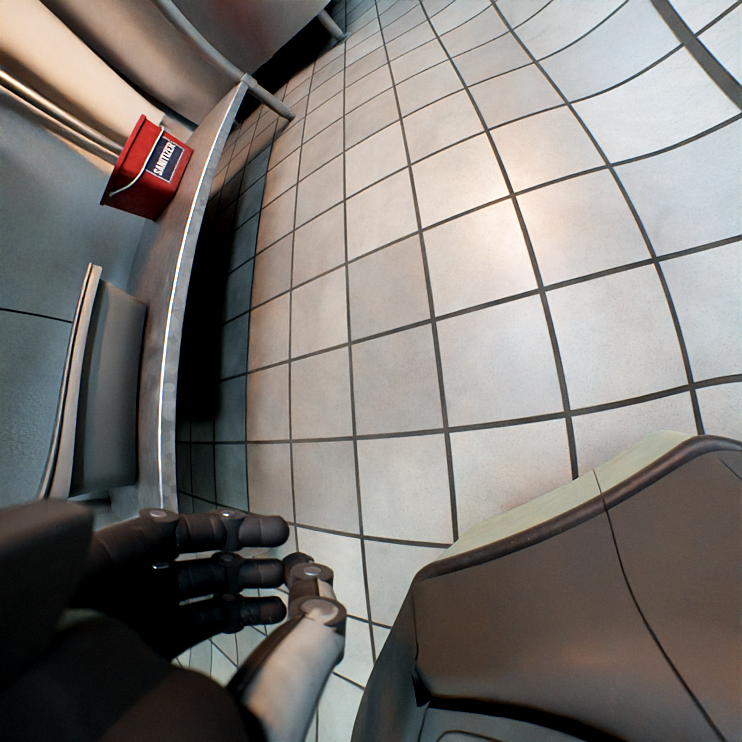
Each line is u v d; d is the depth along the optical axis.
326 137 0.716
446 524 0.375
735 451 0.110
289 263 0.671
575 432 0.316
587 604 0.105
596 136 0.347
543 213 0.383
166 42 0.755
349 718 0.369
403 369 0.458
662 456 0.143
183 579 0.092
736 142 0.255
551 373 0.345
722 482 0.103
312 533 0.492
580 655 0.090
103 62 0.756
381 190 0.560
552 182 0.381
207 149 0.599
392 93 0.616
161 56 0.784
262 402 0.629
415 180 0.519
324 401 0.532
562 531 0.161
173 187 0.651
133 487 0.474
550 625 0.108
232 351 0.736
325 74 0.848
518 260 0.393
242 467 0.632
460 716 0.102
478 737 0.097
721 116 0.266
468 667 0.111
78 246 0.698
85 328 0.398
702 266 0.255
